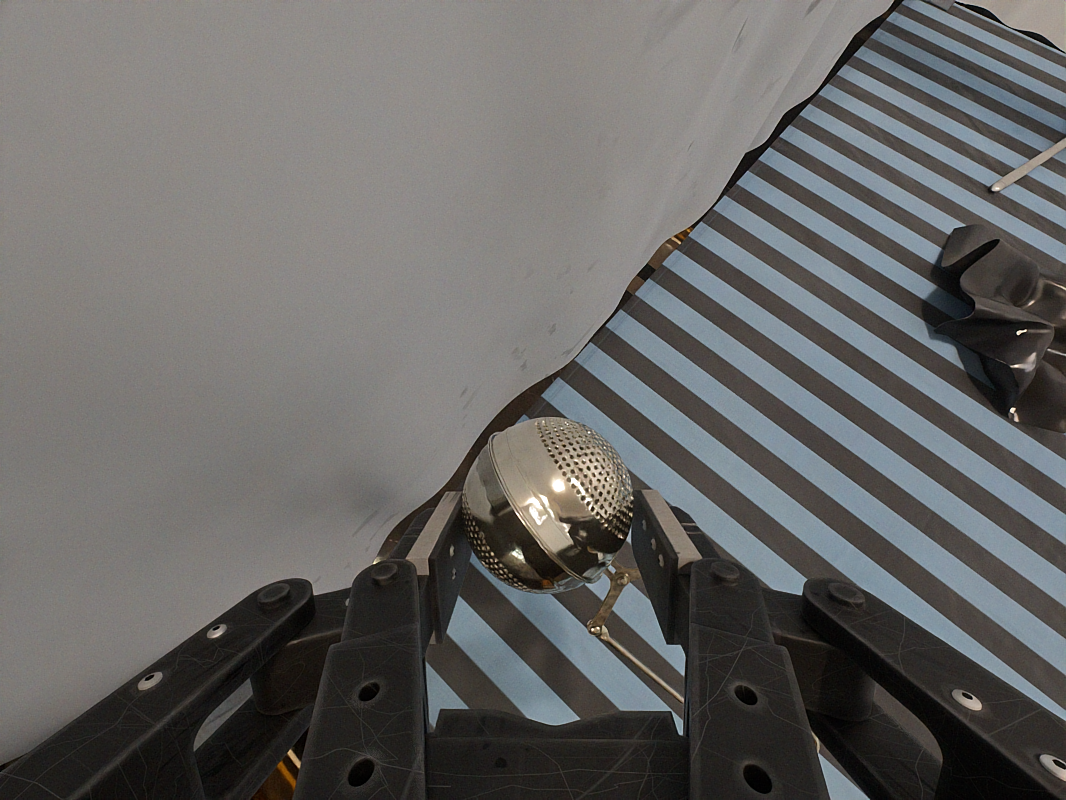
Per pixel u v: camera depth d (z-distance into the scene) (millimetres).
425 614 80
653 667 307
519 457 95
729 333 399
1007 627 320
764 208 449
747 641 52
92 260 60
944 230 444
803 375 386
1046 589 330
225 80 60
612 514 93
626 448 360
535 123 129
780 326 402
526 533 89
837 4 341
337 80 74
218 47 57
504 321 228
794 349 395
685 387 380
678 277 418
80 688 117
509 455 97
